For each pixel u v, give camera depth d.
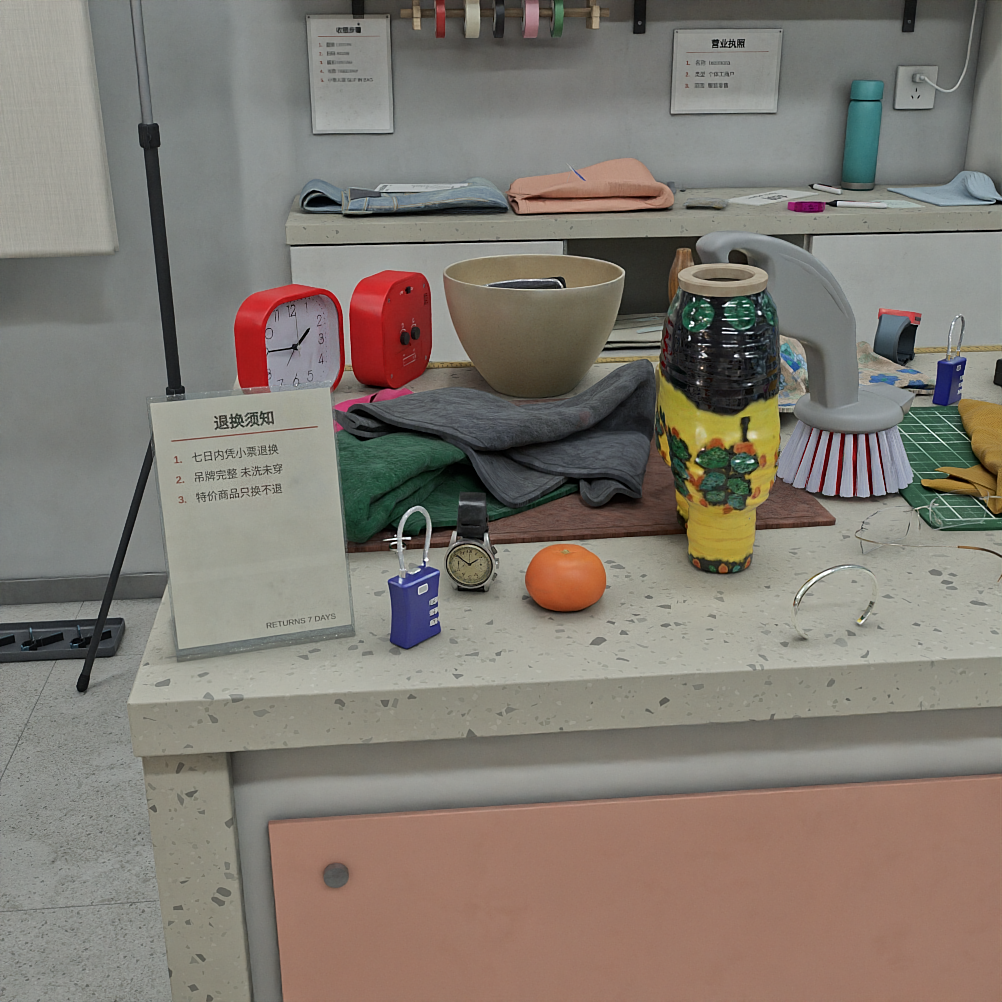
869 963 0.872
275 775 0.780
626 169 2.545
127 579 2.863
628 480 0.969
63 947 1.818
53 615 2.807
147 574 2.865
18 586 2.842
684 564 0.884
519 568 0.878
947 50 2.631
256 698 0.717
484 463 0.987
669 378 0.840
